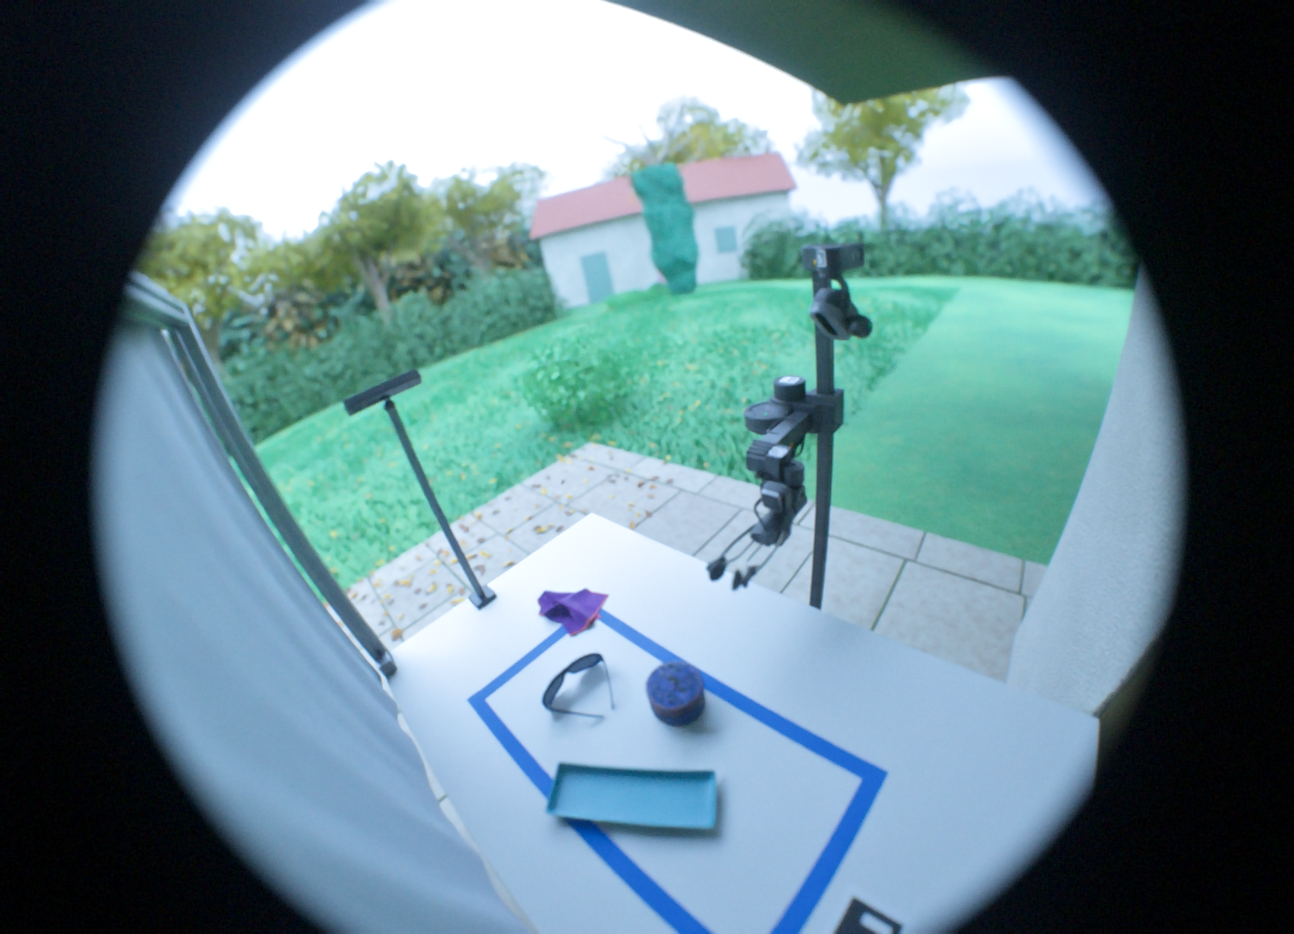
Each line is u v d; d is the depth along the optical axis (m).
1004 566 1.582
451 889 0.343
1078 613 0.707
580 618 0.904
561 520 2.700
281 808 0.200
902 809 0.457
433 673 0.847
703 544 2.223
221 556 0.369
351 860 0.227
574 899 0.444
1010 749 0.470
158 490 0.287
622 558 1.089
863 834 0.446
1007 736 0.488
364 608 2.245
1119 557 0.571
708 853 0.475
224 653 0.259
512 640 0.903
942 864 0.381
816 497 1.126
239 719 0.228
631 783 0.582
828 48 2.420
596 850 0.501
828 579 1.815
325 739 0.348
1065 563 0.917
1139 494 0.542
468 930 0.297
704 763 0.595
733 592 0.909
